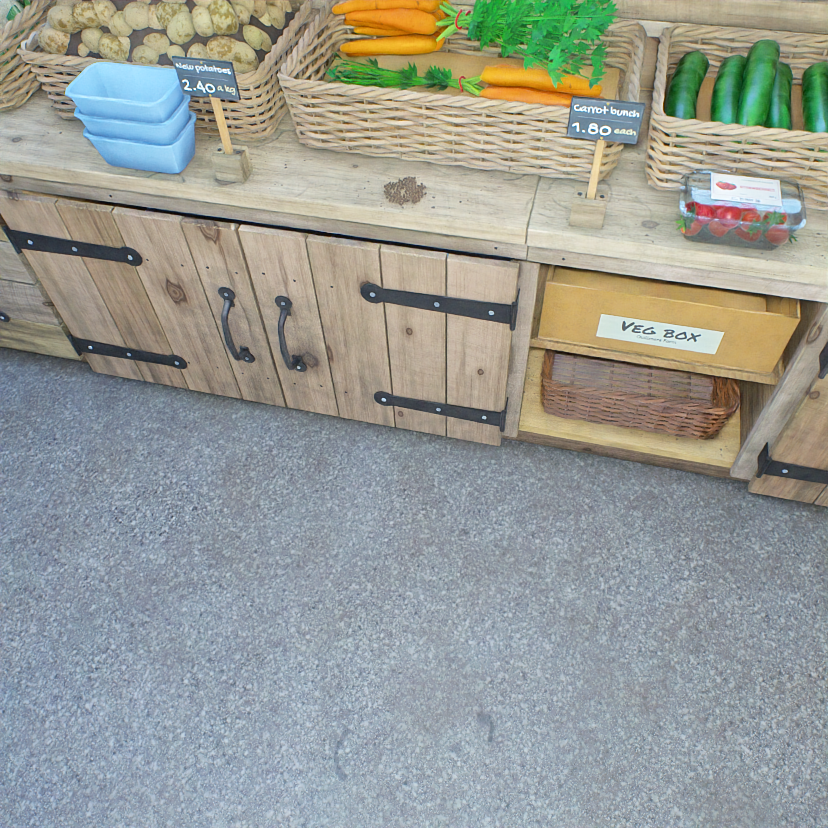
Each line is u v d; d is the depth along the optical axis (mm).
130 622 1344
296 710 1242
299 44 1084
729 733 1197
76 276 1342
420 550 1410
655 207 1013
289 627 1328
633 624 1310
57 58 1089
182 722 1237
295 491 1498
